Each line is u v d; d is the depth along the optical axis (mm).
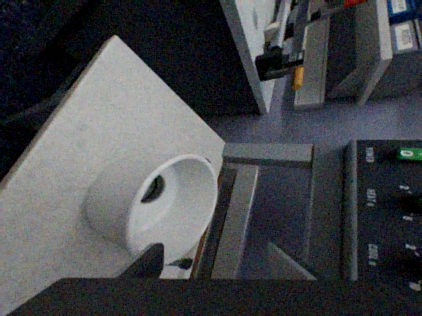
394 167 225
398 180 217
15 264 127
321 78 622
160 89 233
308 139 594
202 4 389
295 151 337
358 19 665
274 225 527
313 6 818
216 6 387
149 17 447
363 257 203
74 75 544
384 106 524
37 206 135
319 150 312
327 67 685
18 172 124
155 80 224
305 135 605
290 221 511
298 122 640
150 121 224
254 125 735
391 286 183
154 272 83
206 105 829
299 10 930
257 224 552
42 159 135
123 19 468
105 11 456
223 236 350
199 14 412
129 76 192
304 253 259
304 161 322
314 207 277
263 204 571
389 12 446
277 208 544
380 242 201
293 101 692
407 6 429
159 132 239
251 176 379
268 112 729
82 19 496
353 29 704
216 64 557
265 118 723
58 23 488
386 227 204
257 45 478
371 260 198
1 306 123
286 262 76
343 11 774
